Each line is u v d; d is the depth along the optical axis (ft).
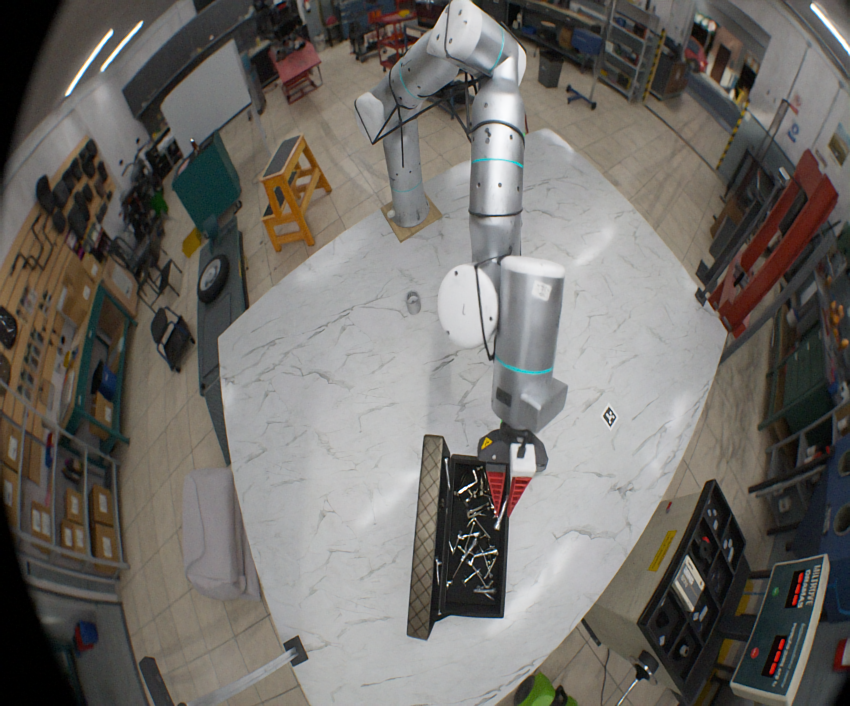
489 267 1.381
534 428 1.170
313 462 2.178
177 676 2.136
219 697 0.585
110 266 5.028
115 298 5.307
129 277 6.405
